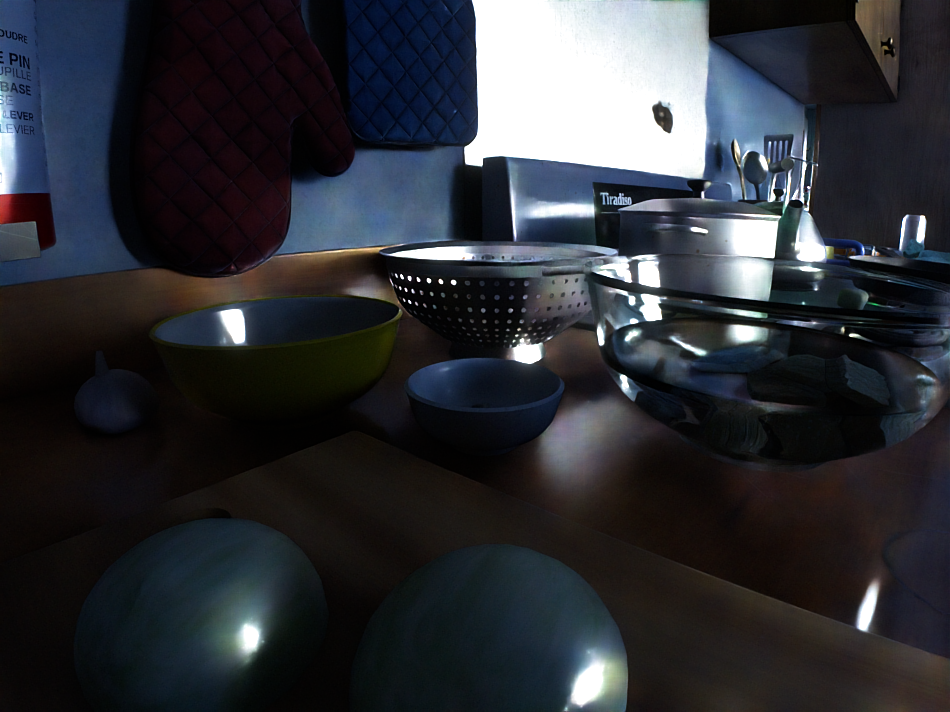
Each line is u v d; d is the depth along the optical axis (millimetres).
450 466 276
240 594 121
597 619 112
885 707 105
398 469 236
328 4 497
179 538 128
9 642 125
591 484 256
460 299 389
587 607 113
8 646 123
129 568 119
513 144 718
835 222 1699
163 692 104
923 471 249
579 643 103
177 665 106
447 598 112
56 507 226
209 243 429
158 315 439
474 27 577
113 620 109
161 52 368
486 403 312
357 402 367
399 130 541
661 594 154
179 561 121
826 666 120
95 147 389
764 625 138
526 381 324
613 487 252
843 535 203
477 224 703
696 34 1028
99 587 118
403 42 521
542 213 667
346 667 129
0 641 125
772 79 1376
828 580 177
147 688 103
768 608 144
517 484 257
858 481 245
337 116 485
